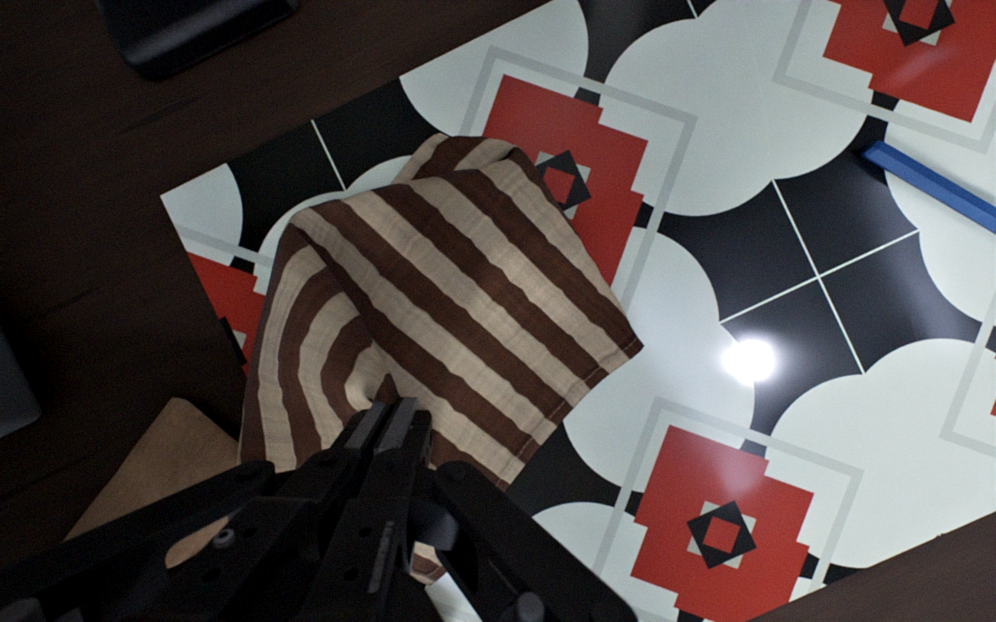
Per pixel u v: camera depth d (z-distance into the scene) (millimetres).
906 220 185
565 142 188
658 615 191
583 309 177
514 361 188
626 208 188
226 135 194
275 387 166
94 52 195
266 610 63
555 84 188
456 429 180
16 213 197
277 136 193
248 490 90
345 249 180
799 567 189
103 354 197
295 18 192
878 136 185
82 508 199
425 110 190
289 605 64
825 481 188
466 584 88
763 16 185
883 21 184
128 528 77
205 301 195
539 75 188
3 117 196
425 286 172
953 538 188
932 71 184
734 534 189
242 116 193
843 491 188
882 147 177
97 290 197
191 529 82
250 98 193
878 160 180
